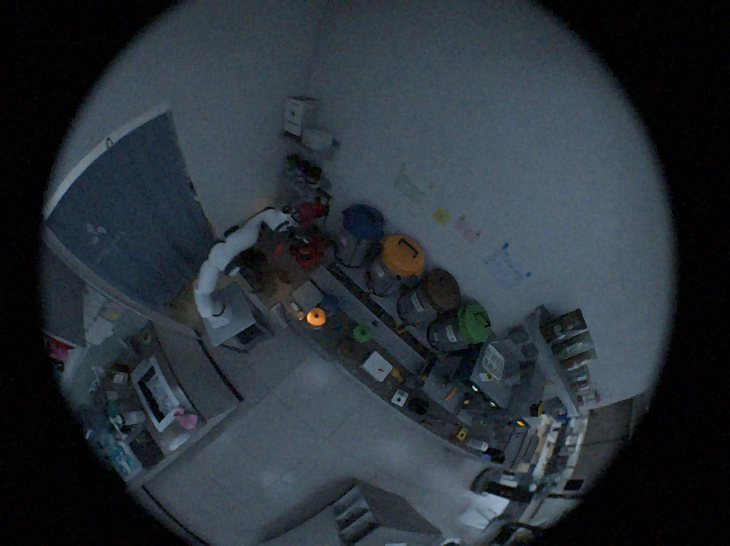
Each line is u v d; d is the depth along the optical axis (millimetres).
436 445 1496
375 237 923
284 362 1710
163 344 770
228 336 1032
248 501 594
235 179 869
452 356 1020
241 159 803
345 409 1606
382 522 426
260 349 1700
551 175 333
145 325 702
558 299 504
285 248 1376
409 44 320
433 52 306
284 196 1350
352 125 751
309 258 1341
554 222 405
